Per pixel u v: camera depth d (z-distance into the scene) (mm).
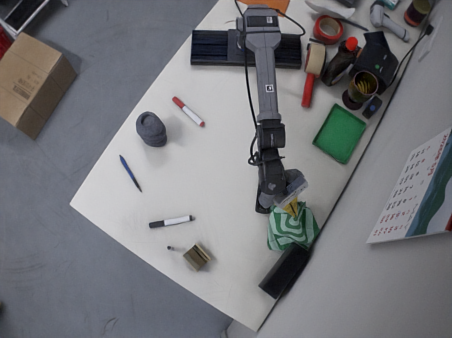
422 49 1249
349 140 1354
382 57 1311
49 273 1973
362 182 1136
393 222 655
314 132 1356
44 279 1964
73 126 2153
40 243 2005
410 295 463
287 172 1035
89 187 1286
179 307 1973
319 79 1400
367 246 759
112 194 1284
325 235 1198
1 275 1950
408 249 559
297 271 1211
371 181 1038
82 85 2207
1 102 1890
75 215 2049
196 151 1326
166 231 1267
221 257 1257
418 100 1000
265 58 933
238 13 1445
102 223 1263
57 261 1990
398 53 1443
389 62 1309
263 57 933
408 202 637
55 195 2066
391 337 439
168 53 2267
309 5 1380
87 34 2280
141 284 1990
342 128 1362
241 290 1237
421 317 402
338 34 1392
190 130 1340
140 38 2283
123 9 2325
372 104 1319
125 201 1281
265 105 926
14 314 1906
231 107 1363
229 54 1355
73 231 2030
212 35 1383
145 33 2291
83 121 2161
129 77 2226
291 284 1224
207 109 1358
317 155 1340
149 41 2280
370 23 1465
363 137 1361
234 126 1349
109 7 2326
